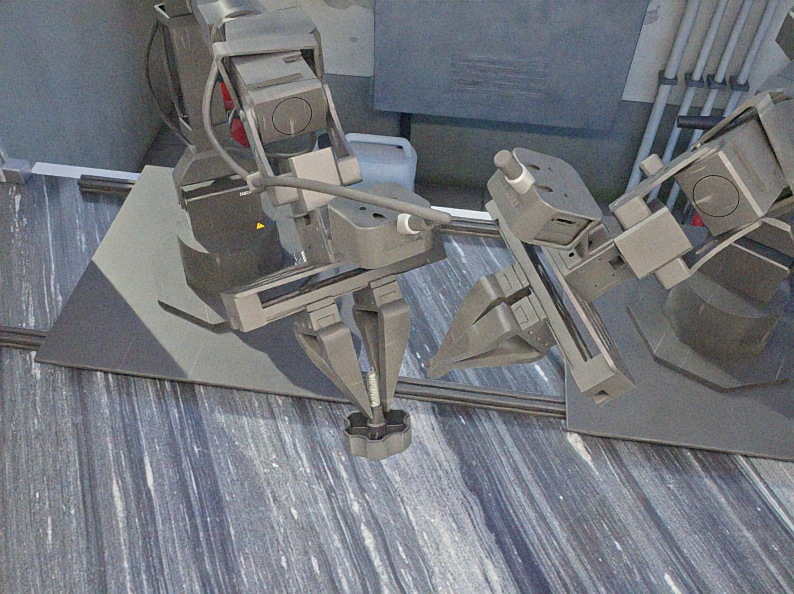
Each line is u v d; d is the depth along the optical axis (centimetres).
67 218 111.4
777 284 86.8
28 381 91.6
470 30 181.0
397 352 51.5
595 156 232.5
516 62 185.3
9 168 114.6
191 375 89.7
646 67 209.9
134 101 238.4
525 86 189.7
